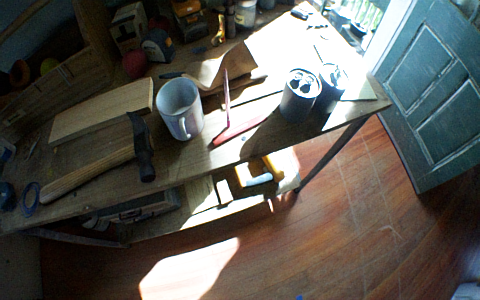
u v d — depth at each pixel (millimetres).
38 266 773
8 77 325
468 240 800
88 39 303
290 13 535
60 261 879
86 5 290
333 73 311
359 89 384
